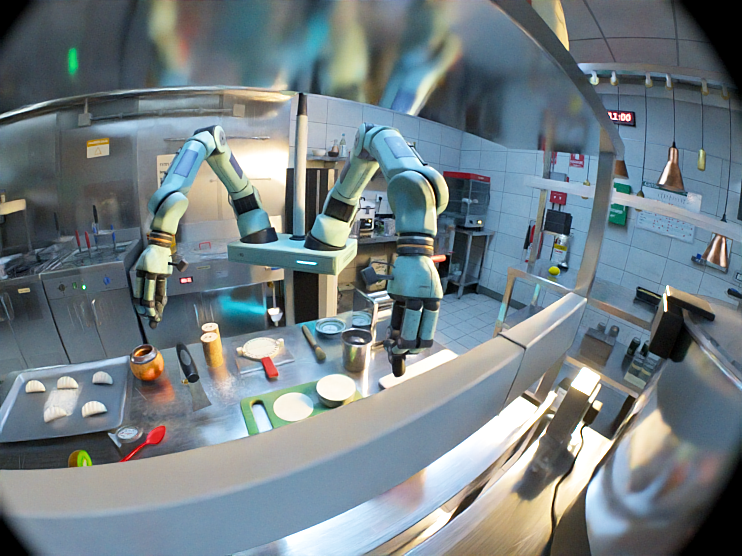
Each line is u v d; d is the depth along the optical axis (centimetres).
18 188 115.3
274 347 73.7
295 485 14.0
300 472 13.7
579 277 41.5
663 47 78.9
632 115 152.6
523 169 275.4
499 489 34.4
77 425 37.0
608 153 32.7
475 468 36.4
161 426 43.5
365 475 17.5
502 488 34.5
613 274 204.6
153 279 53.3
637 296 113.7
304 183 119.0
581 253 233.0
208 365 65.5
